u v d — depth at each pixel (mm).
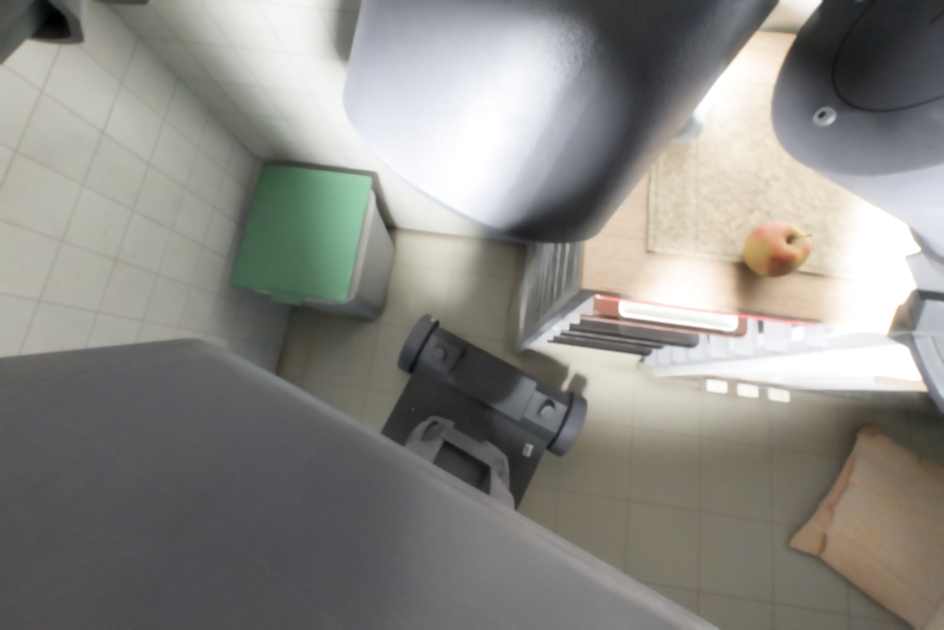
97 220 707
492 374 1199
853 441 1331
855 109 95
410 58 59
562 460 1326
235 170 1050
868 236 482
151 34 729
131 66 731
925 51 86
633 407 1360
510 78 55
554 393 1184
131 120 745
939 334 171
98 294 726
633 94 56
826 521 1205
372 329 1425
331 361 1402
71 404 55
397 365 1259
